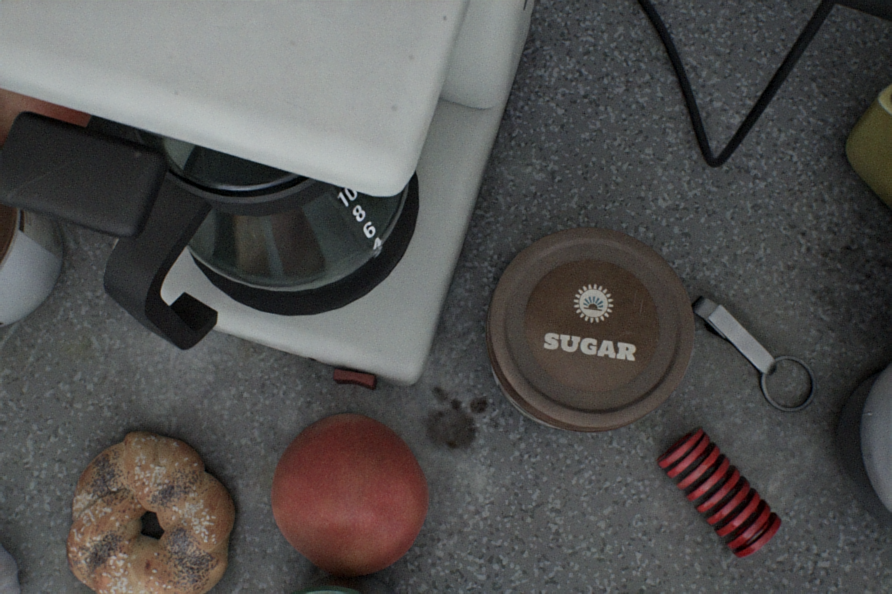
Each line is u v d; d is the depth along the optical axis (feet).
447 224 1.547
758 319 1.638
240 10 0.648
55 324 1.643
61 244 1.667
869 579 1.535
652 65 1.753
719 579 1.536
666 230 1.677
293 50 0.641
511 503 1.567
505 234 1.677
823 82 1.743
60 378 1.621
